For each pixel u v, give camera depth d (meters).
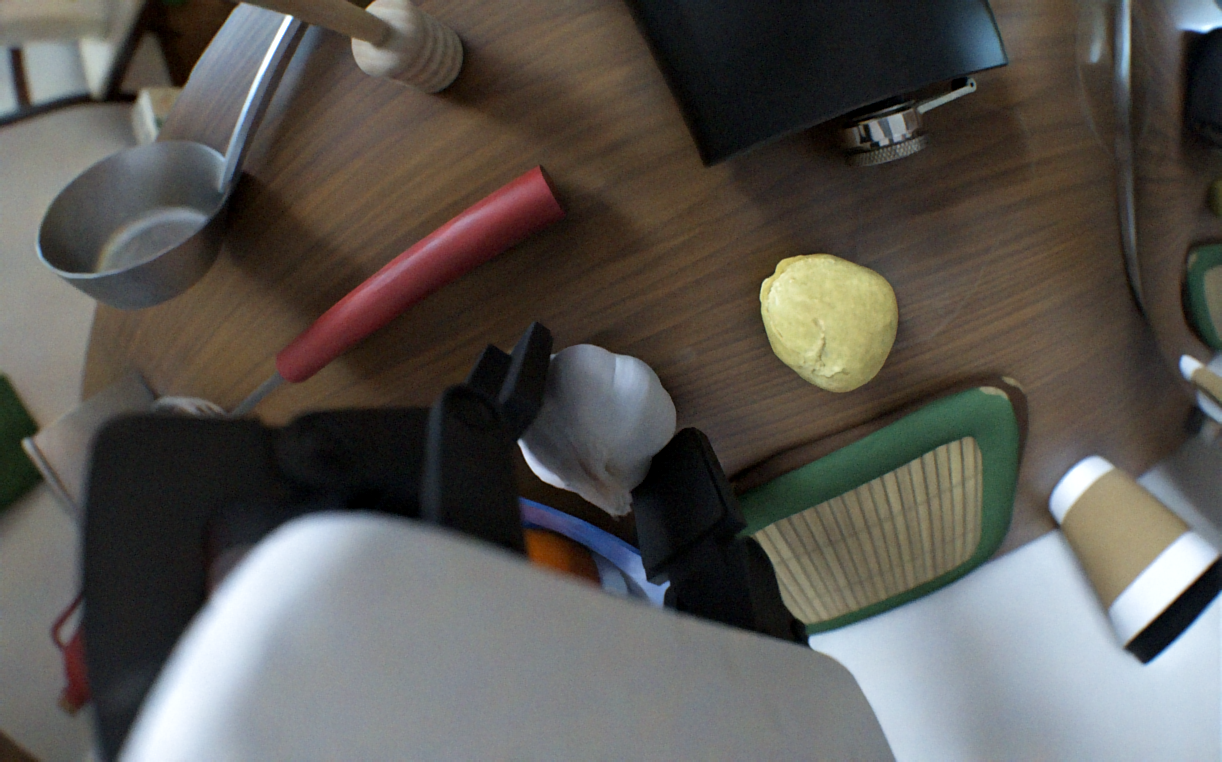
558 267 0.112
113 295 0.073
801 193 0.092
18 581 0.214
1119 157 0.052
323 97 0.092
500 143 0.096
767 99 0.065
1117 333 0.083
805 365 0.097
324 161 0.102
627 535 0.170
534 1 0.076
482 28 0.080
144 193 0.094
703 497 0.091
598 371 0.095
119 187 0.083
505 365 0.084
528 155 0.097
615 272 0.111
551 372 0.098
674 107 0.086
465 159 0.099
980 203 0.081
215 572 0.194
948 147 0.076
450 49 0.077
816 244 0.098
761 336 0.114
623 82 0.085
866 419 0.123
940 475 0.120
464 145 0.097
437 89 0.088
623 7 0.074
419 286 0.102
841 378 0.094
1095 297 0.080
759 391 0.124
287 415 0.166
